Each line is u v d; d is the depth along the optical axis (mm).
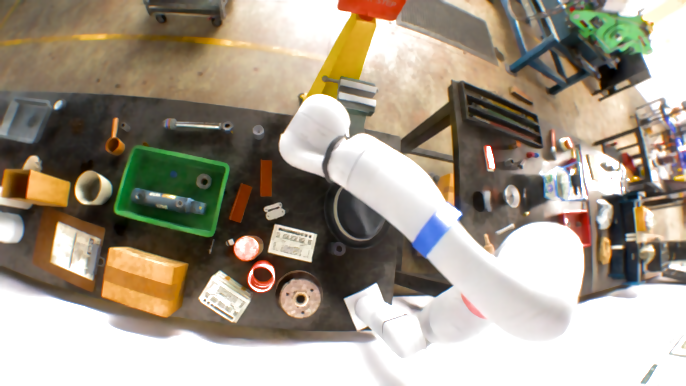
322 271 799
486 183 1043
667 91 4748
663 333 457
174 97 1635
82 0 1524
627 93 4643
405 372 577
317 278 791
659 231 3821
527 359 576
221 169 764
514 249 202
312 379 521
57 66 1385
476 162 1050
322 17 2103
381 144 270
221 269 723
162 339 565
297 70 1921
